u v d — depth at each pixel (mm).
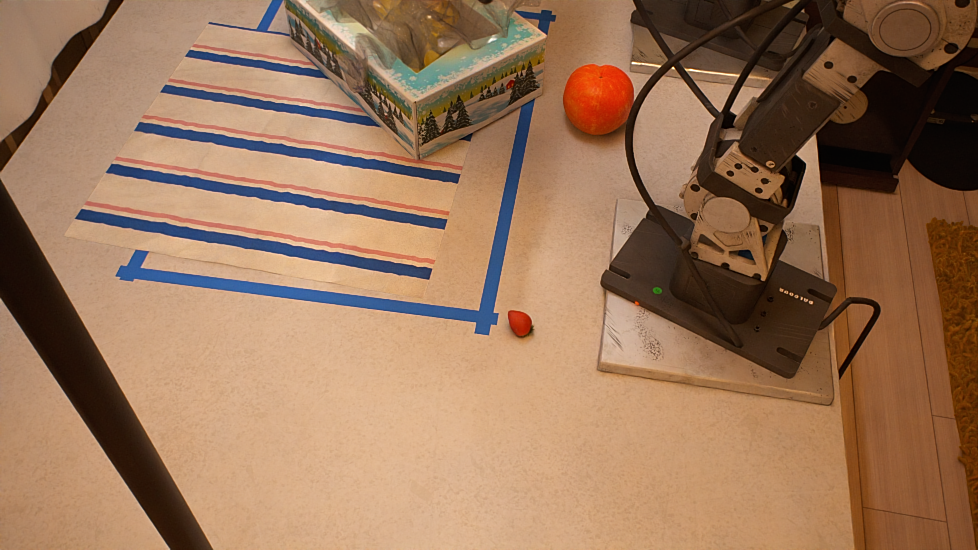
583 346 886
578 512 777
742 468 807
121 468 380
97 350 330
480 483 792
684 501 786
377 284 927
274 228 969
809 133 690
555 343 887
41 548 745
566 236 976
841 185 2111
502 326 899
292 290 920
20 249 274
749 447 821
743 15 661
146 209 984
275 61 1149
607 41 1194
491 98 1055
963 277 1919
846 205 2071
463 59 1021
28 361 859
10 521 759
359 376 858
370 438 817
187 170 1022
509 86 1063
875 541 1565
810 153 1068
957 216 2058
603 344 869
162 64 1141
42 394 837
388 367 865
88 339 321
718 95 1130
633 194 1018
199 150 1043
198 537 456
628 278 918
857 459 1664
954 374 1766
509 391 852
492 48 1035
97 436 358
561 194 1015
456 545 756
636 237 943
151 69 1134
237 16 1208
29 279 282
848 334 1843
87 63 1138
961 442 1686
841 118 2041
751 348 858
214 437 814
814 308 890
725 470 806
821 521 778
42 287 288
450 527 766
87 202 988
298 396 842
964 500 1617
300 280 929
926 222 2044
